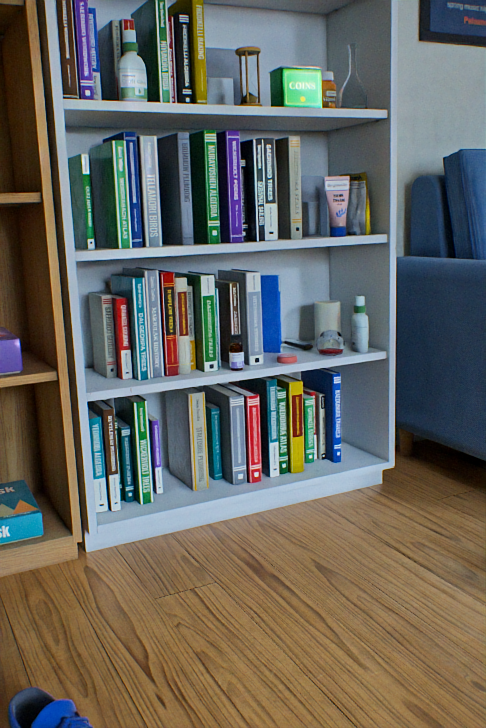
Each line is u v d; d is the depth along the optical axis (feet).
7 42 4.896
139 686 3.718
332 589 4.600
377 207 5.851
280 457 5.902
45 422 5.350
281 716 3.457
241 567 4.931
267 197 5.497
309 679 3.723
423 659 3.852
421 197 6.704
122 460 5.408
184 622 4.289
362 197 5.763
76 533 4.936
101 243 5.314
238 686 3.689
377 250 5.920
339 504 5.928
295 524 5.579
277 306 6.005
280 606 4.424
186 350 5.385
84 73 4.743
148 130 5.656
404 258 6.567
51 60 4.428
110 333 5.283
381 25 5.538
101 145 5.031
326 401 6.139
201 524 5.618
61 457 4.964
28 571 4.988
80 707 3.574
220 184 5.392
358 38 5.807
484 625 4.143
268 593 4.581
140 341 5.188
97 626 4.281
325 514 5.743
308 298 6.548
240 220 5.365
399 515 5.672
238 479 5.729
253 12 5.873
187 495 5.557
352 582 4.677
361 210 5.781
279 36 6.006
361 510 5.793
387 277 5.845
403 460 6.907
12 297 5.415
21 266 5.407
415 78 6.778
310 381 6.335
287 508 5.887
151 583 4.761
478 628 4.116
